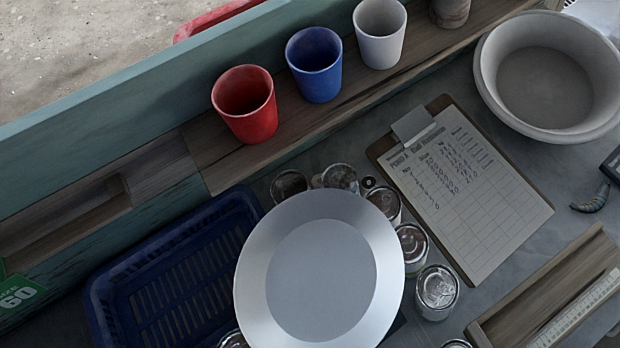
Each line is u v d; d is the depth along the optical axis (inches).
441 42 35.91
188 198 37.43
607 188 40.82
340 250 29.80
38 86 84.38
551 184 41.56
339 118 32.45
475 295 36.43
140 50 89.06
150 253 38.09
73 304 35.96
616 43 90.65
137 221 35.51
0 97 83.04
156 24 92.71
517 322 34.85
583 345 34.56
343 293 28.39
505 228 39.10
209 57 29.47
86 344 34.47
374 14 34.27
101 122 27.77
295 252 29.72
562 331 34.52
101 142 28.72
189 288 36.63
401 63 34.76
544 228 39.37
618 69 45.39
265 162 30.51
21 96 83.18
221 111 27.96
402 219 39.74
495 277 37.18
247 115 27.82
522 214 39.77
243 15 29.78
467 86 47.36
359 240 30.16
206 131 31.50
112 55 88.36
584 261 37.31
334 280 28.80
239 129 29.10
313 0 31.66
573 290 36.10
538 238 38.90
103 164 29.93
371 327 27.01
